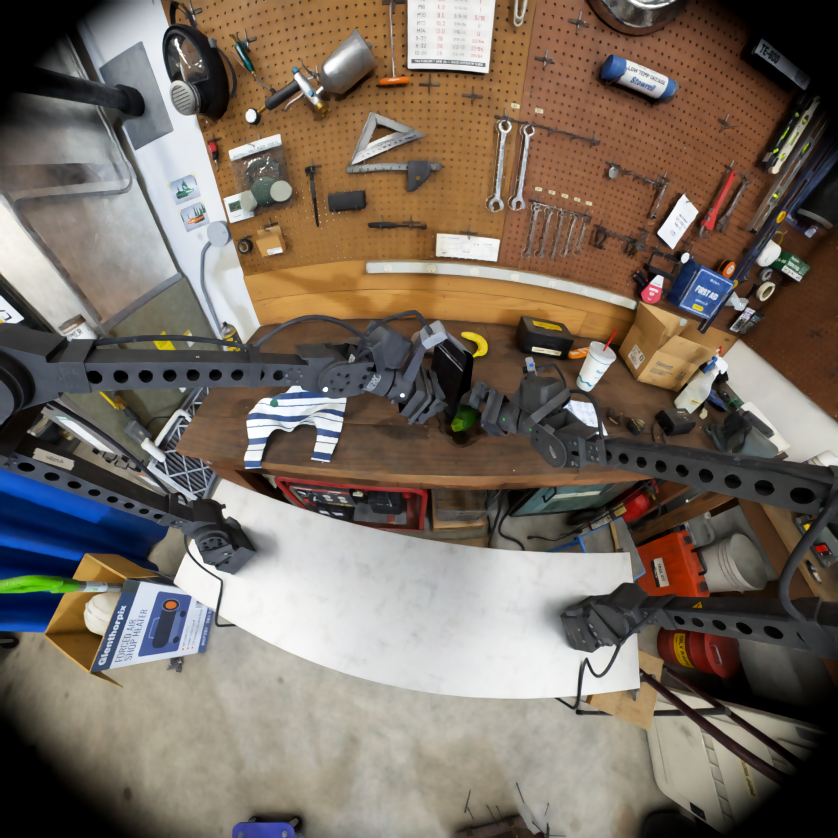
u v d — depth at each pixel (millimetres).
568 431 337
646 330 740
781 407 581
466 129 452
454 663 345
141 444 625
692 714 190
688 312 773
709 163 332
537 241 716
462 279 874
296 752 546
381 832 350
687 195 430
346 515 1198
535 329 820
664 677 648
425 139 485
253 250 750
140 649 476
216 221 617
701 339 657
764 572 512
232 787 390
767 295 541
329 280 886
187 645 695
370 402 714
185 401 889
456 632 387
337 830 343
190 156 435
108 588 434
